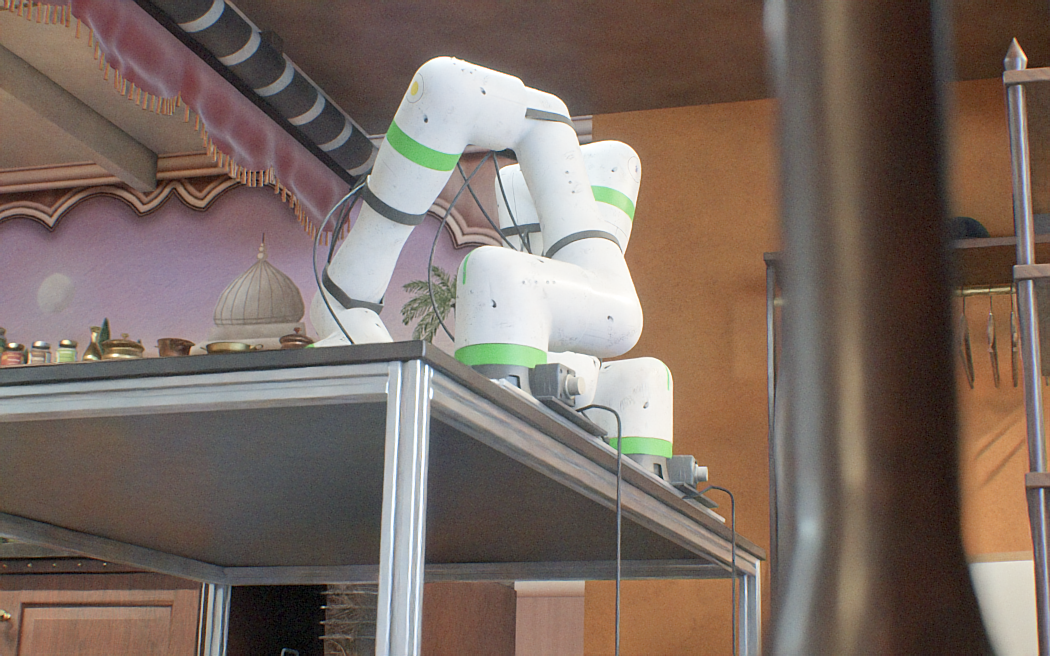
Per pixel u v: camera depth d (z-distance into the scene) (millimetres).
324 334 2838
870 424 350
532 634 4881
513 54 4828
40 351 5468
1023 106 2497
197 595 4348
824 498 350
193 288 5520
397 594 1864
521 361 2410
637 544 3354
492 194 5284
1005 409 4646
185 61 4343
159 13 4161
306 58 4895
